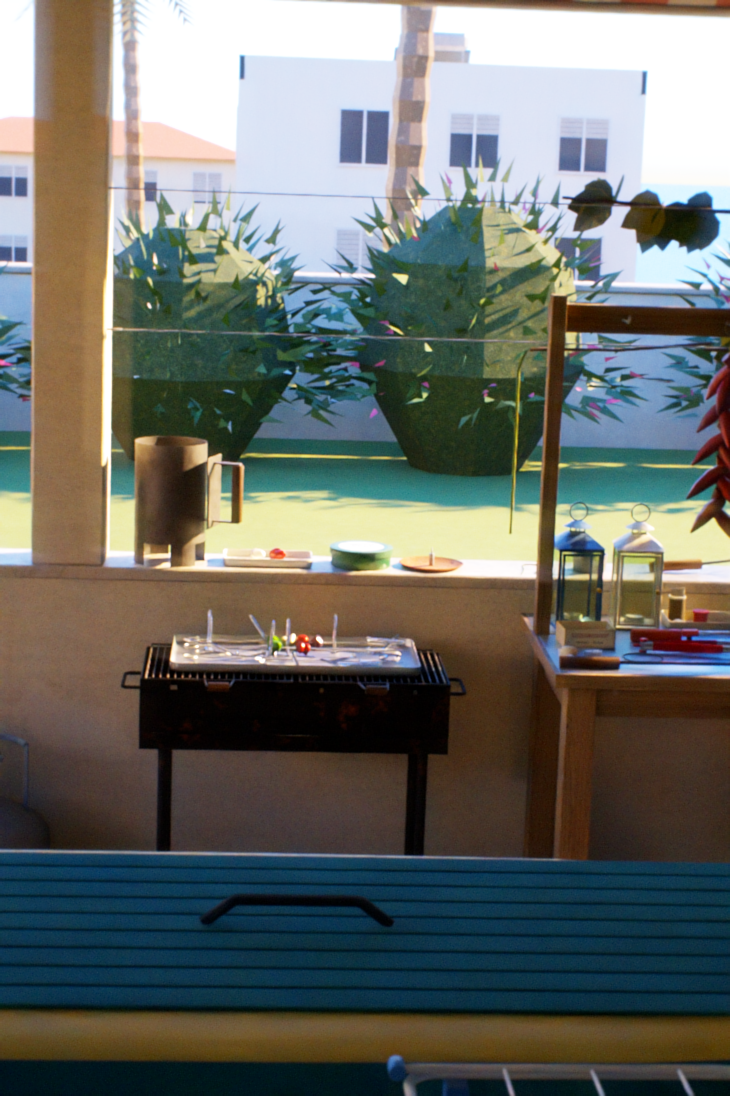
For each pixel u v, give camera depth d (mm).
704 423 4341
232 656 4385
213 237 12151
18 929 2598
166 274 11884
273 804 4676
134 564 4586
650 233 4511
